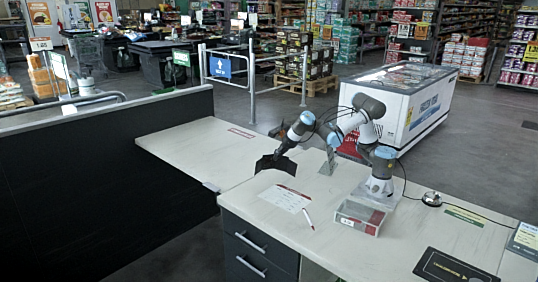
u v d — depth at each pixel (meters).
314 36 10.111
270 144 1.946
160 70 6.161
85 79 2.679
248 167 1.677
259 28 7.965
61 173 1.728
